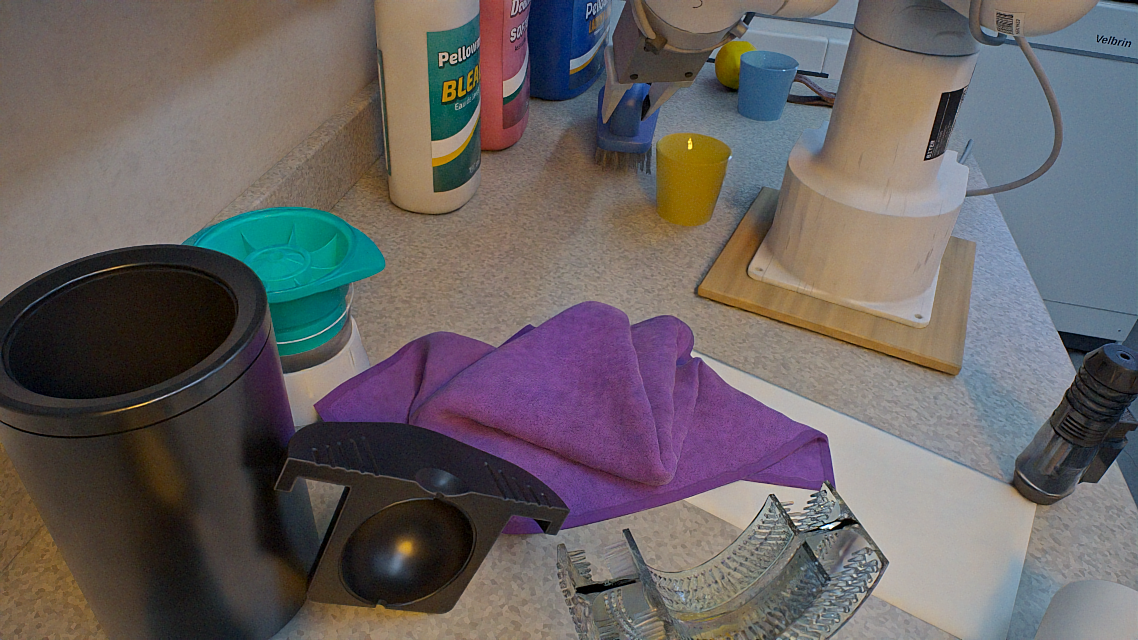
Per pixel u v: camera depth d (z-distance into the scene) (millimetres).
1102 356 380
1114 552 406
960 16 465
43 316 293
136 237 448
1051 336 560
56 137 377
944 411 490
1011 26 382
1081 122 1687
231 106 518
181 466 268
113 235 429
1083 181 1759
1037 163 1759
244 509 298
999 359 535
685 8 470
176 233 484
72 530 277
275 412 303
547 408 428
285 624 349
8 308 283
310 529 357
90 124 398
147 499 268
